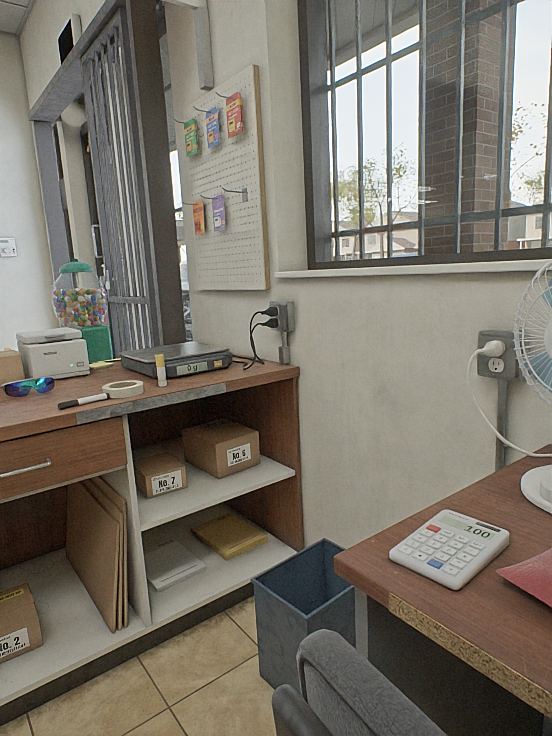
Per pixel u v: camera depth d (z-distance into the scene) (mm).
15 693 1269
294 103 1635
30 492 1237
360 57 1549
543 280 990
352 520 1582
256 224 1698
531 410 1052
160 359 1453
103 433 1302
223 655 1470
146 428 2087
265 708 1285
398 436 1367
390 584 602
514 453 1099
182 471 1639
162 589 1648
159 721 1263
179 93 2030
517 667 471
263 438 1893
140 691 1358
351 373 1477
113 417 1315
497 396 1110
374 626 691
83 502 1684
